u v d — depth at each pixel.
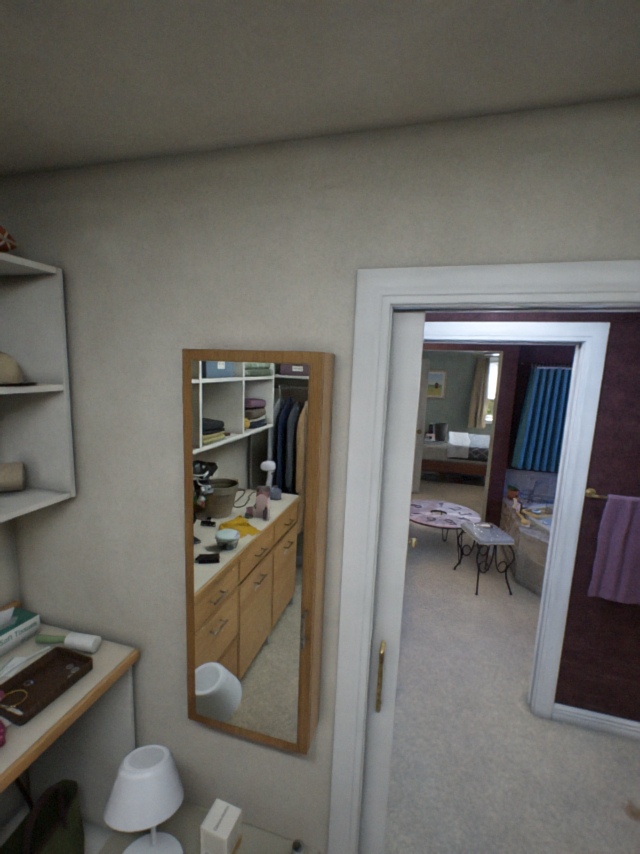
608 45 0.707
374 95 0.856
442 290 0.980
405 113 0.914
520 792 1.858
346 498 1.125
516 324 2.023
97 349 1.301
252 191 1.087
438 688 2.448
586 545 2.090
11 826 1.570
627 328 1.907
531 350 4.438
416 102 0.875
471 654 2.751
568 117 0.871
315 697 1.193
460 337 2.109
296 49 0.739
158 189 1.162
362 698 1.203
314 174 1.035
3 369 1.186
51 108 0.938
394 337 1.078
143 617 1.408
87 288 1.278
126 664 1.352
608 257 0.887
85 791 1.572
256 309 1.131
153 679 1.436
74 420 1.369
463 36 0.698
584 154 0.872
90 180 1.220
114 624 1.451
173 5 0.655
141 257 1.209
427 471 7.016
